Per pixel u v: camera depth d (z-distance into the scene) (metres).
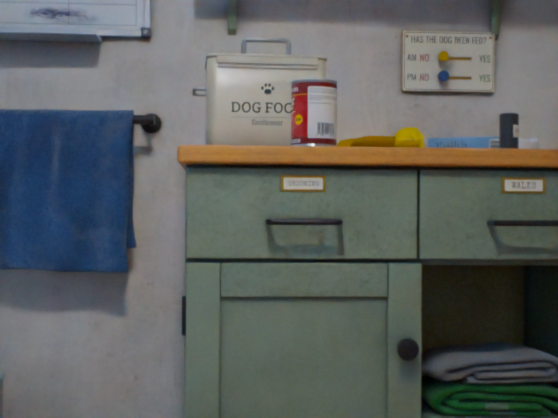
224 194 1.373
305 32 1.839
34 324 1.797
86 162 1.718
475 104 1.862
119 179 1.713
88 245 1.724
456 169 1.419
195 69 1.823
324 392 1.388
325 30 1.842
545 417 1.453
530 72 1.871
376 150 1.372
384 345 1.395
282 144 1.519
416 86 1.841
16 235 1.711
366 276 1.387
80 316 1.804
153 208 1.815
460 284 1.827
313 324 1.388
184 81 1.821
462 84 1.847
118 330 1.809
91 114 1.719
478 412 1.458
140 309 1.812
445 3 1.859
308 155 1.365
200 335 1.369
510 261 1.424
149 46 1.817
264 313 1.383
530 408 1.453
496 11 1.838
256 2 1.832
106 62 1.811
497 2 1.825
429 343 1.822
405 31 1.840
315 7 1.841
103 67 1.810
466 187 1.399
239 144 1.511
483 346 1.595
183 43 1.822
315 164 1.370
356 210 1.387
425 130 1.855
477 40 1.850
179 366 1.816
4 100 1.796
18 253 1.710
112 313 1.808
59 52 1.804
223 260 1.393
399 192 1.392
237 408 1.379
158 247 1.815
